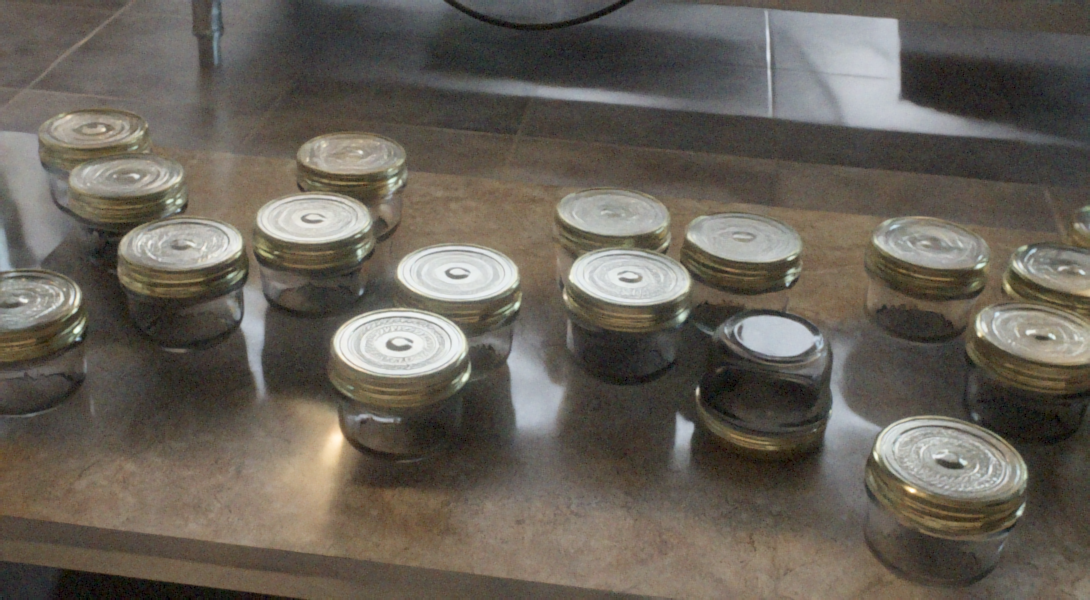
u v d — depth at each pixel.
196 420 0.939
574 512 0.872
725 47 2.210
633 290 0.972
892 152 1.882
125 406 0.949
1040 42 2.297
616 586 0.815
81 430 0.924
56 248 1.135
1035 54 2.245
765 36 2.263
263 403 0.959
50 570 1.101
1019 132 1.961
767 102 2.017
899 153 1.880
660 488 0.897
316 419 0.946
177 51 2.090
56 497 0.863
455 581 0.828
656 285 0.979
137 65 2.034
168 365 0.995
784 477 0.913
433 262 0.994
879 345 1.061
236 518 0.853
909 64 2.180
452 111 1.937
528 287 1.114
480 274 0.982
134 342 1.019
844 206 1.731
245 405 0.956
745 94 2.040
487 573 0.820
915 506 0.789
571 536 0.852
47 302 0.924
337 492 0.879
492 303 0.953
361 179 1.112
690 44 2.215
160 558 0.851
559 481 0.899
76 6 2.242
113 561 0.857
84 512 0.852
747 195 1.746
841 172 1.819
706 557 0.841
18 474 0.881
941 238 1.062
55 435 0.918
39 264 1.111
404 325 0.919
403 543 0.840
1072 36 2.330
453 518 0.862
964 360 1.048
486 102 1.971
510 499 0.881
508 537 0.849
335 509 0.865
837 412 0.981
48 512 0.850
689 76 2.093
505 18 2.283
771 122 1.953
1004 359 0.921
